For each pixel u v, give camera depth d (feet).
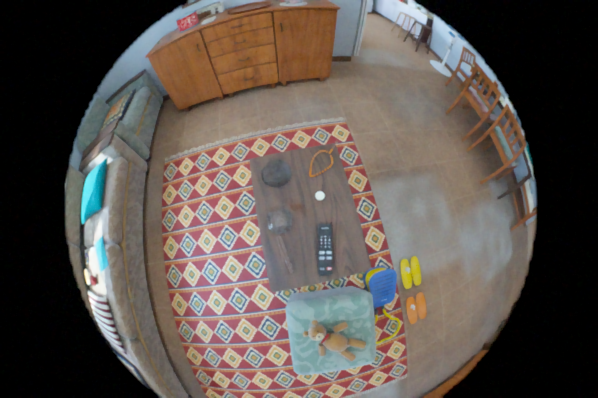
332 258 2.248
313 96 5.134
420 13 4.383
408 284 3.644
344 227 2.348
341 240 2.305
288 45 3.734
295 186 2.496
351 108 5.007
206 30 2.653
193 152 4.635
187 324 3.456
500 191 4.341
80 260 2.177
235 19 2.631
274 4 2.683
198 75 3.867
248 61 3.960
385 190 4.318
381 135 4.751
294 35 3.458
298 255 2.261
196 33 2.616
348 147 4.611
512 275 3.446
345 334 2.438
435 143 4.736
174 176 4.452
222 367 3.180
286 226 2.356
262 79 4.655
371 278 3.381
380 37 6.651
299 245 2.293
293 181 2.515
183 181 4.405
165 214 4.170
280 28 3.189
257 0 2.867
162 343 3.250
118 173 3.079
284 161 2.597
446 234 4.004
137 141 3.819
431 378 2.847
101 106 3.025
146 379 1.654
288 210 2.410
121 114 3.244
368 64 5.723
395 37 6.846
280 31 3.277
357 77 5.444
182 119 5.026
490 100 4.419
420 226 4.074
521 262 3.499
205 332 3.426
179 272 3.794
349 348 2.368
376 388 2.971
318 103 5.050
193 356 3.214
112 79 2.801
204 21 2.520
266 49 3.730
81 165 2.613
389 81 5.454
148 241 3.994
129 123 3.428
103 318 1.754
